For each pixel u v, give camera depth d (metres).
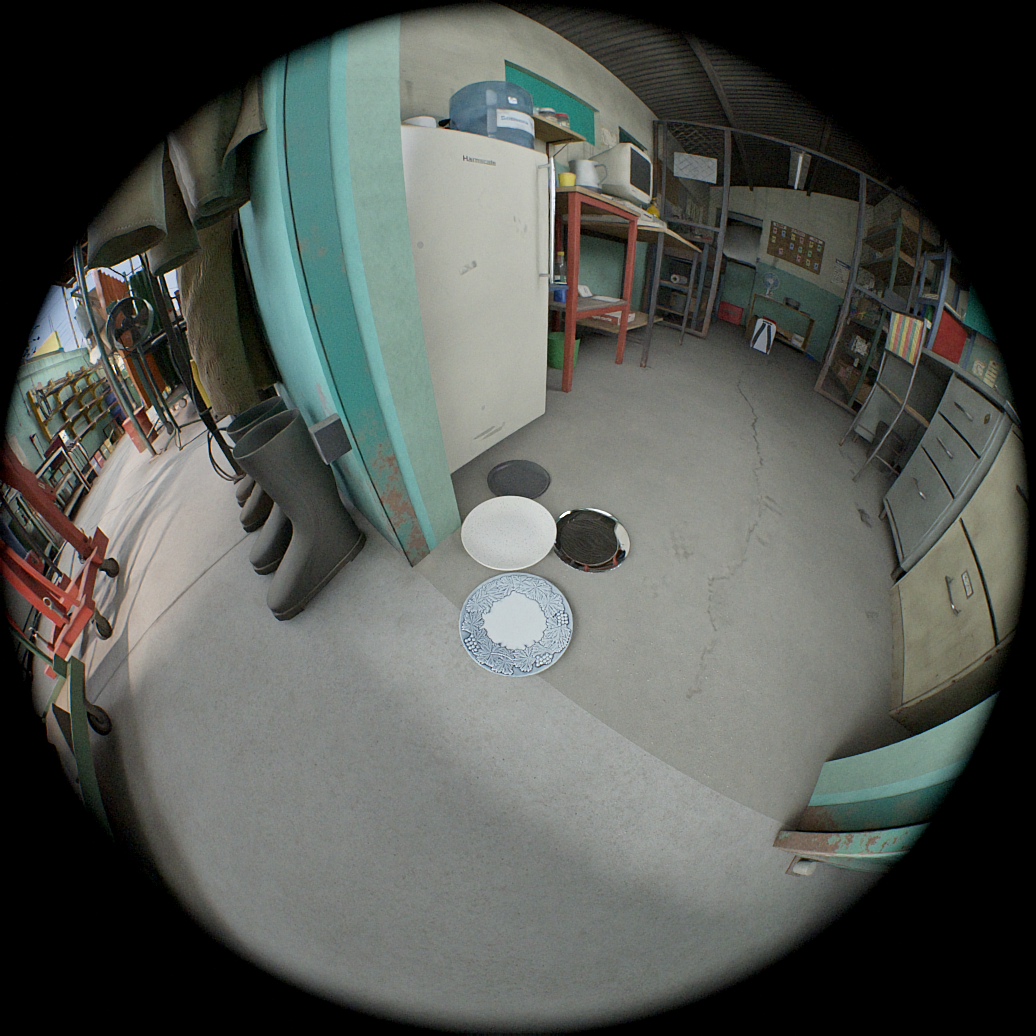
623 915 0.175
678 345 1.797
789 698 0.383
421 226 0.360
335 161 0.143
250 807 0.257
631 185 0.800
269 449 0.376
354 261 0.254
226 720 0.367
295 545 0.527
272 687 0.439
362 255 0.256
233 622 0.525
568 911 0.196
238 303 0.461
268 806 0.272
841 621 0.460
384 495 0.490
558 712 0.441
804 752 0.298
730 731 0.374
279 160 0.105
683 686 0.448
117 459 1.574
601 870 0.247
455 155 0.287
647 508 0.738
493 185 0.379
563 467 0.849
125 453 1.604
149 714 0.297
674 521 0.706
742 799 0.280
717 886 0.171
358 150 0.148
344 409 0.359
